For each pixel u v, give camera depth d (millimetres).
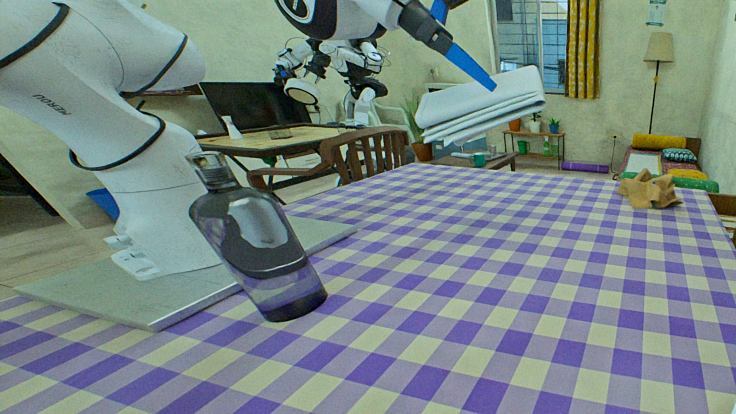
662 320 426
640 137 2866
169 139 400
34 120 321
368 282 469
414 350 356
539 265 540
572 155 3696
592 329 405
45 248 1600
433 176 991
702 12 2756
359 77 2218
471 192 866
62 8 311
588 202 833
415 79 3574
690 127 3284
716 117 2477
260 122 2531
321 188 2701
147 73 381
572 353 366
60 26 308
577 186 956
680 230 698
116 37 348
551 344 378
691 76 3038
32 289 384
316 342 356
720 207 1415
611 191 927
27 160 1604
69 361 309
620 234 666
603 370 346
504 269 523
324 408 285
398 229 638
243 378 307
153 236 411
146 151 382
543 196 861
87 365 306
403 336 374
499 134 3732
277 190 2607
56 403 268
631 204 829
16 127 1562
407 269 507
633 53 3032
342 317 397
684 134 3333
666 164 2417
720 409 307
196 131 2271
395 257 538
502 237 628
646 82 3144
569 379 333
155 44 383
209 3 2245
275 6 2665
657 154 2763
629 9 2850
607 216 752
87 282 404
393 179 946
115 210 1816
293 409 282
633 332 403
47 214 1974
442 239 608
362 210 718
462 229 652
